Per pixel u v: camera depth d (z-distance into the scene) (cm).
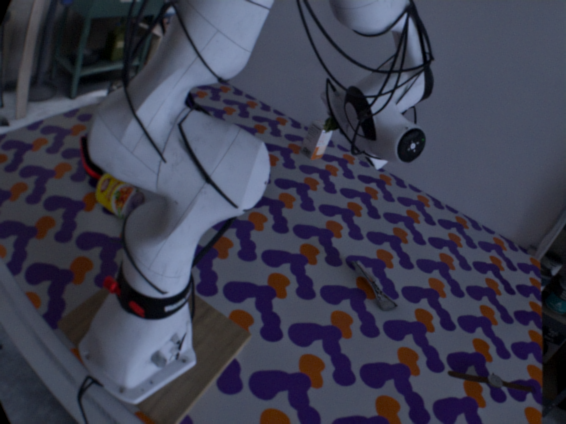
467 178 160.2
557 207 158.0
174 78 37.4
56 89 199.8
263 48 155.5
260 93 162.3
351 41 149.5
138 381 47.6
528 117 148.7
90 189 73.5
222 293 75.6
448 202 164.7
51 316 45.8
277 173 123.7
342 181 140.0
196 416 51.5
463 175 160.1
